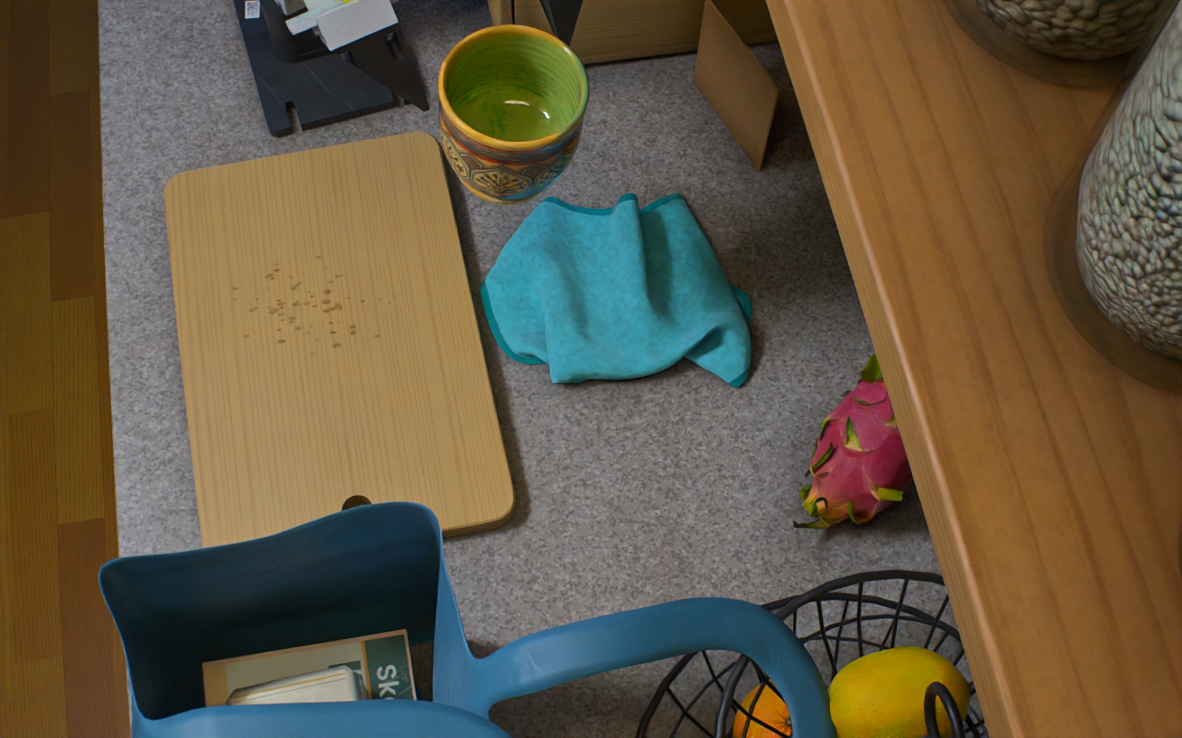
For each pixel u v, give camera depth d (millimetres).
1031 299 455
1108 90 495
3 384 1999
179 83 1153
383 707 680
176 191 1087
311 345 1035
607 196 1124
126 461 1008
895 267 458
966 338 448
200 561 724
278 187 1092
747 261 1104
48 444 1963
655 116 1160
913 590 995
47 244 2102
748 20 1158
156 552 980
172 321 1058
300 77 1148
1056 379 443
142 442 1015
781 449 1037
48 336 2036
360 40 796
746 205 1127
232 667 837
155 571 731
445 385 1026
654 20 1135
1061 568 416
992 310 453
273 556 741
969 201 471
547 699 950
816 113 490
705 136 1153
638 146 1146
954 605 429
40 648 1838
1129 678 402
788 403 1053
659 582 989
